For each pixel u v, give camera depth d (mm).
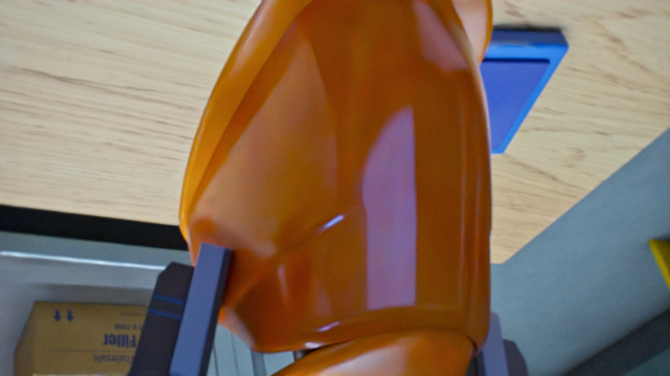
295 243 163
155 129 391
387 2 170
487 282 161
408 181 155
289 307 161
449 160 158
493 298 2413
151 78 363
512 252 560
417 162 156
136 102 373
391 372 163
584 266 2351
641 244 2304
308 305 157
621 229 2209
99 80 358
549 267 2315
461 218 157
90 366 1591
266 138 178
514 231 536
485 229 162
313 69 169
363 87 161
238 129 192
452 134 160
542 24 381
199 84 371
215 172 200
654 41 406
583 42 397
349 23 169
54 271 1547
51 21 327
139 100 373
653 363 2748
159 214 447
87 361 1594
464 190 159
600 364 2931
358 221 154
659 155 1939
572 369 3035
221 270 175
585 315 2646
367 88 161
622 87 432
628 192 2054
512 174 480
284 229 166
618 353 2872
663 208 2156
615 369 2874
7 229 1702
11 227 1699
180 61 358
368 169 156
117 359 1622
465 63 169
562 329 2706
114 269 1580
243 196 183
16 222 1689
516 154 464
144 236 1816
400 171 155
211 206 199
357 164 157
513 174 480
